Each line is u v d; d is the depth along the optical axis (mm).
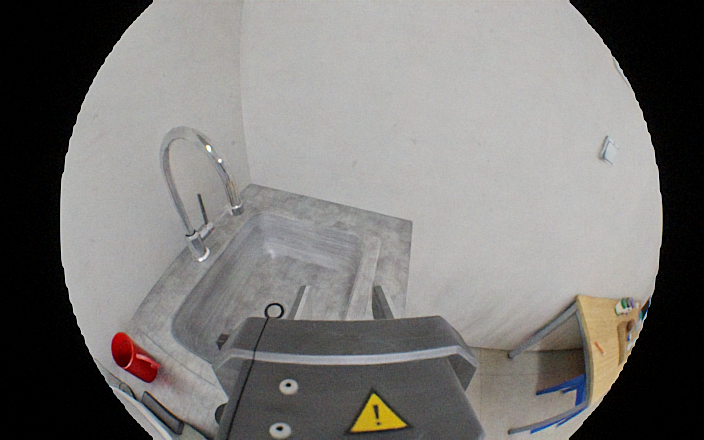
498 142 535
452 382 63
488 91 463
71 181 134
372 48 466
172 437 104
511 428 794
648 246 469
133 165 314
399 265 600
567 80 360
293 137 667
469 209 686
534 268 769
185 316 419
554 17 253
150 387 234
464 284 911
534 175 557
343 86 542
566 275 749
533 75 396
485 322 1072
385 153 638
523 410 880
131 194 326
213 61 433
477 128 530
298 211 716
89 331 156
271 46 495
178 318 395
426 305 1063
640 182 377
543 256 723
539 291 844
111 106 200
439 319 96
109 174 252
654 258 450
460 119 528
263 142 698
